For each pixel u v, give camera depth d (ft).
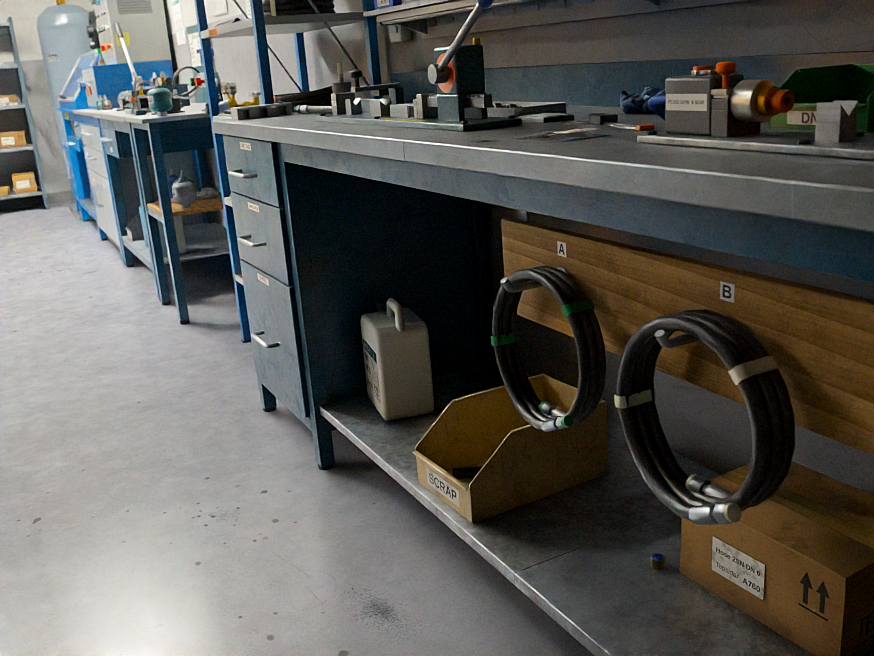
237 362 10.547
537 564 4.864
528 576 4.752
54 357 11.287
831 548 3.927
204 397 9.480
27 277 16.249
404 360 6.811
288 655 5.192
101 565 6.314
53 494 7.476
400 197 7.344
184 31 16.519
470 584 5.762
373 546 6.305
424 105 5.497
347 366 7.471
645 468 3.649
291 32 10.445
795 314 3.085
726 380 3.457
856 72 4.016
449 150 4.209
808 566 3.887
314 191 6.973
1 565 6.407
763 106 3.203
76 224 22.051
